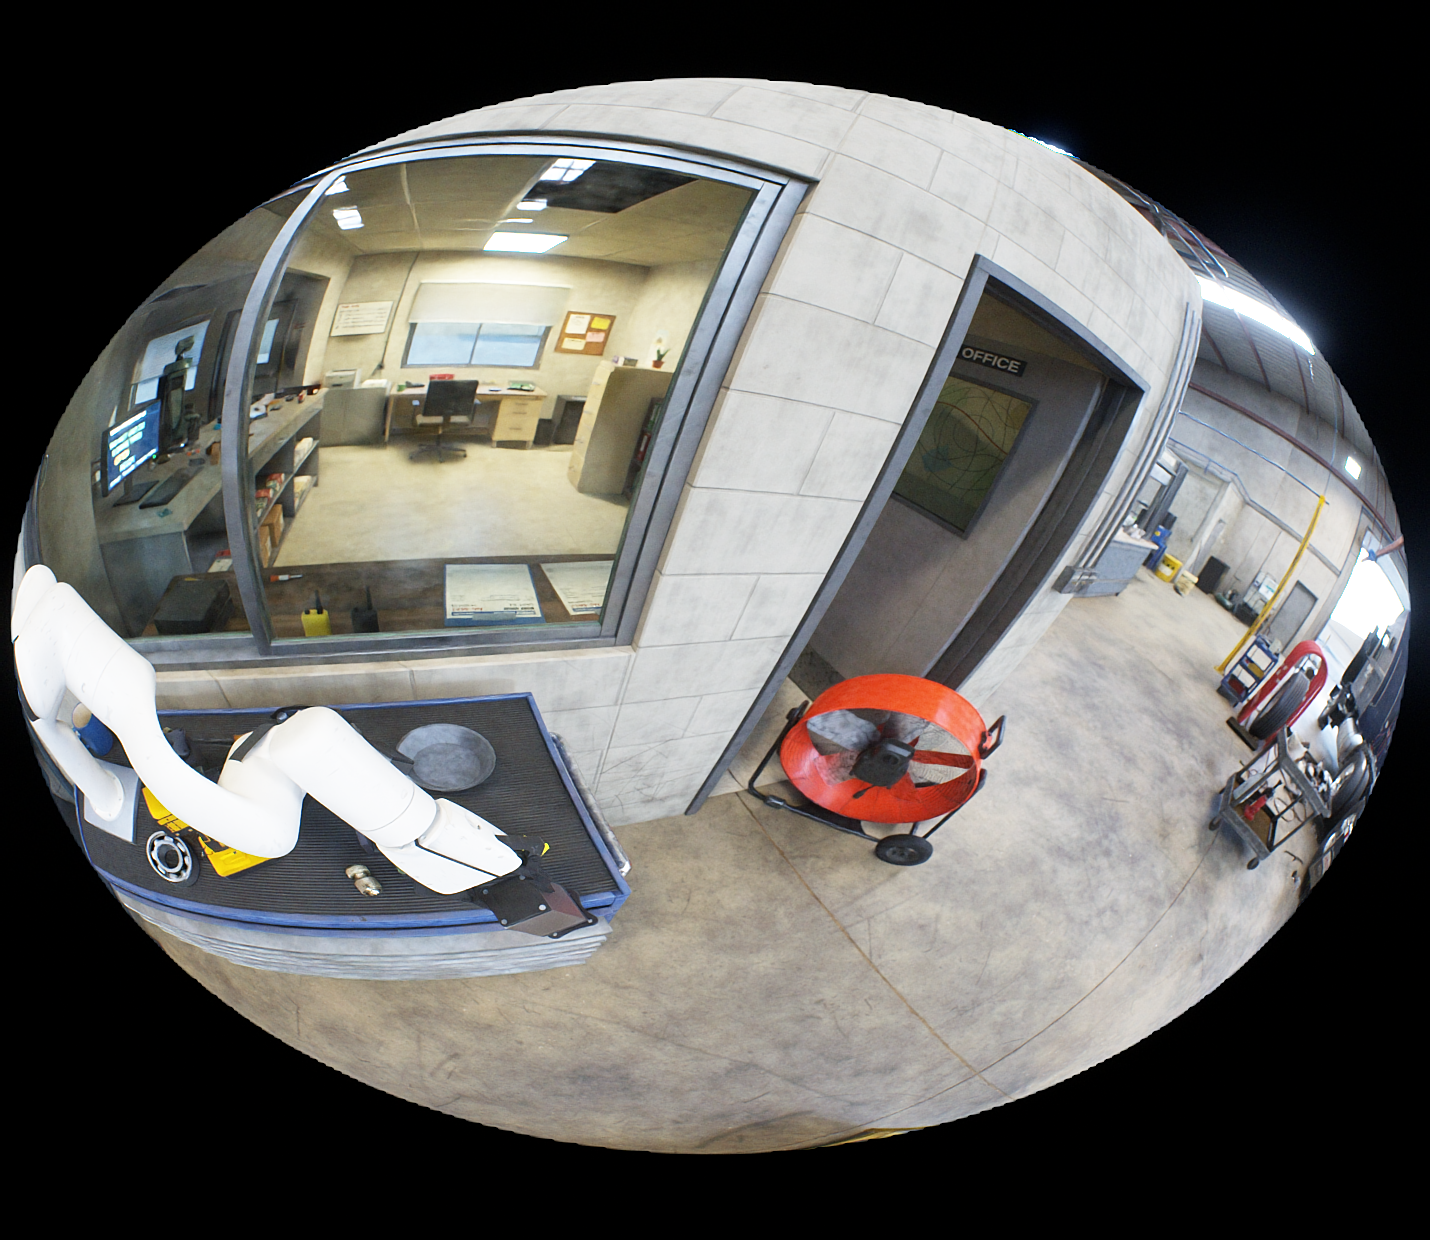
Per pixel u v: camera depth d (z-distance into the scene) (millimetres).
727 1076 797
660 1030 969
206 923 309
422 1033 712
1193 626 5989
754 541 989
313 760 284
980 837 1936
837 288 642
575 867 636
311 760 283
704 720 1377
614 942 1269
